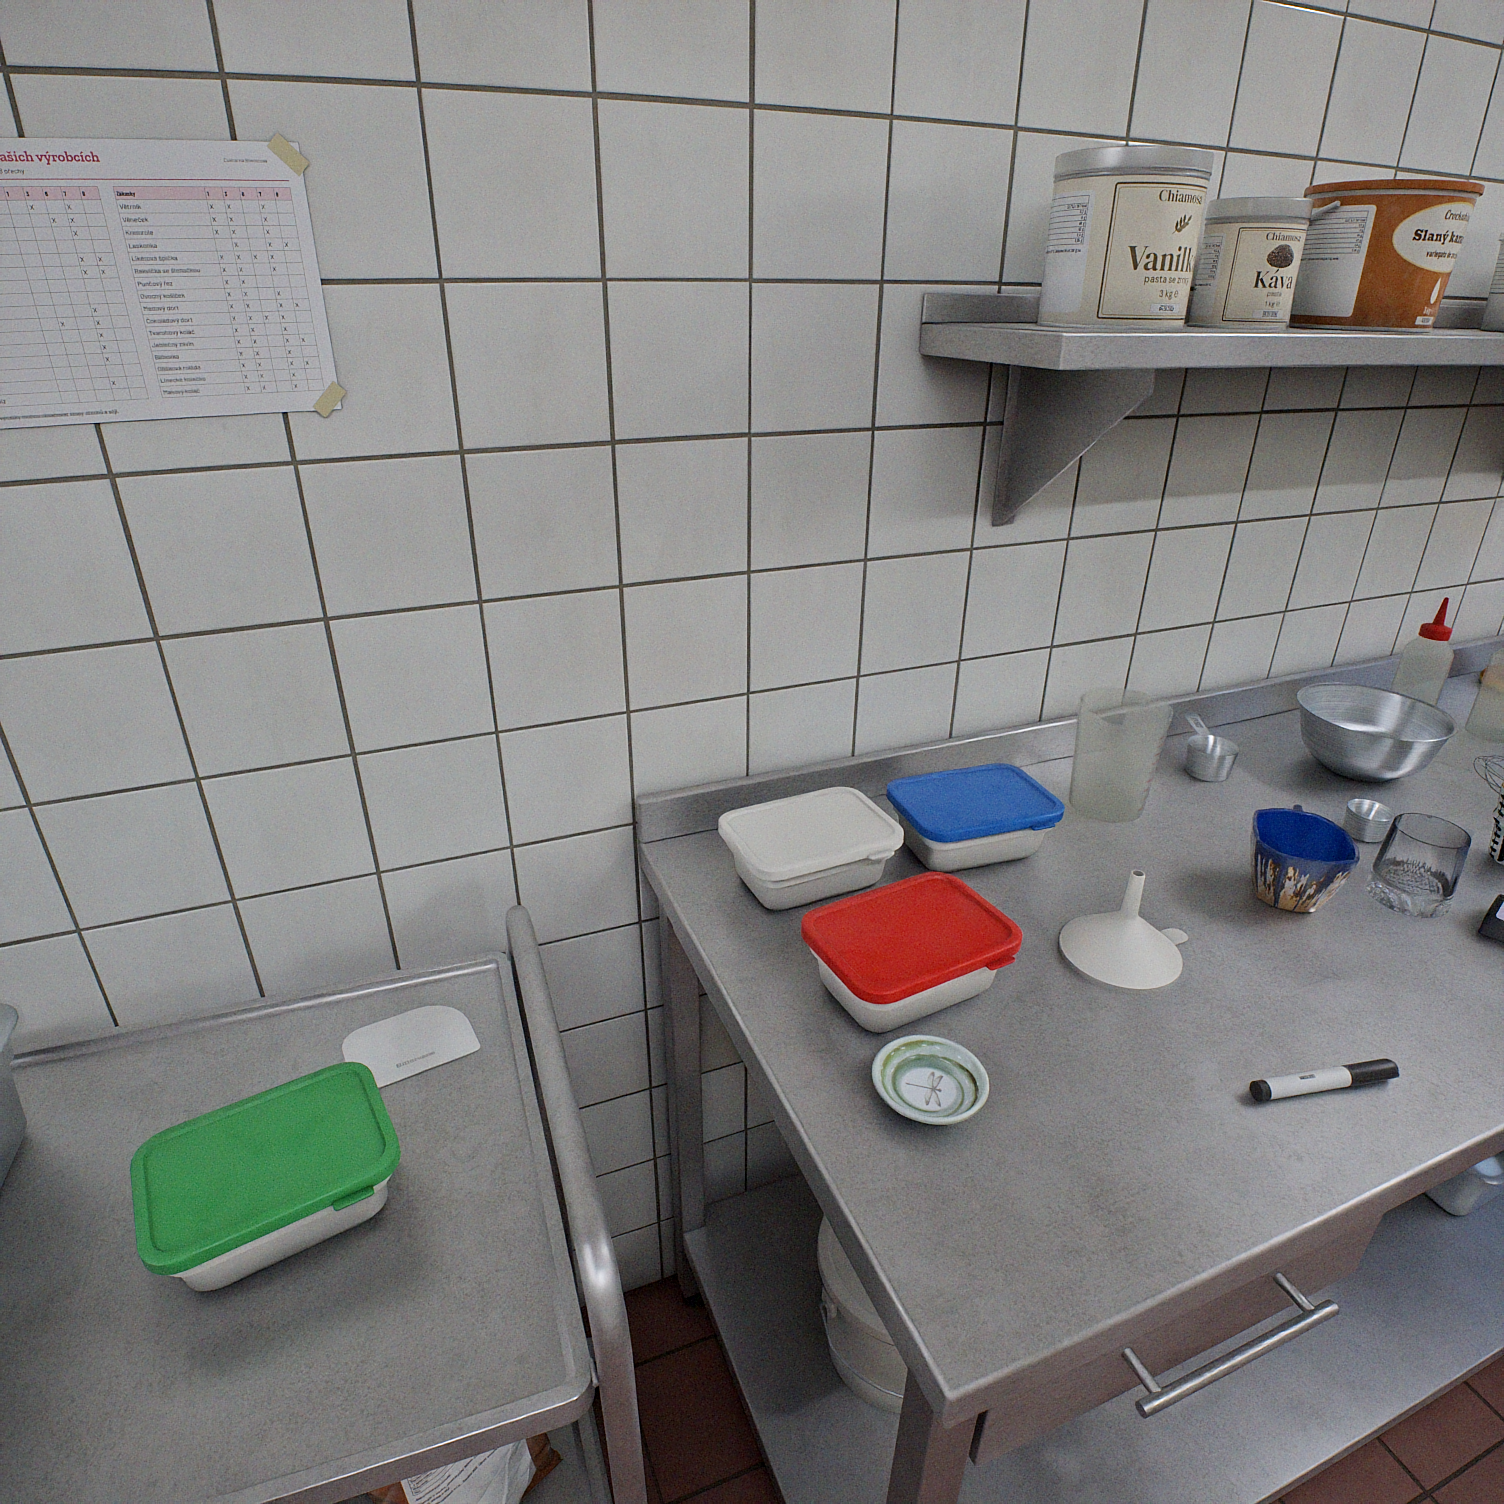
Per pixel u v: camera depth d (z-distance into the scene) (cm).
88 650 83.0
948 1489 67.6
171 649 85.6
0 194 67.5
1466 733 141.0
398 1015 93.7
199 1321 65.1
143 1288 67.3
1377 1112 75.0
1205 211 106.4
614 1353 59.4
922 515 109.6
